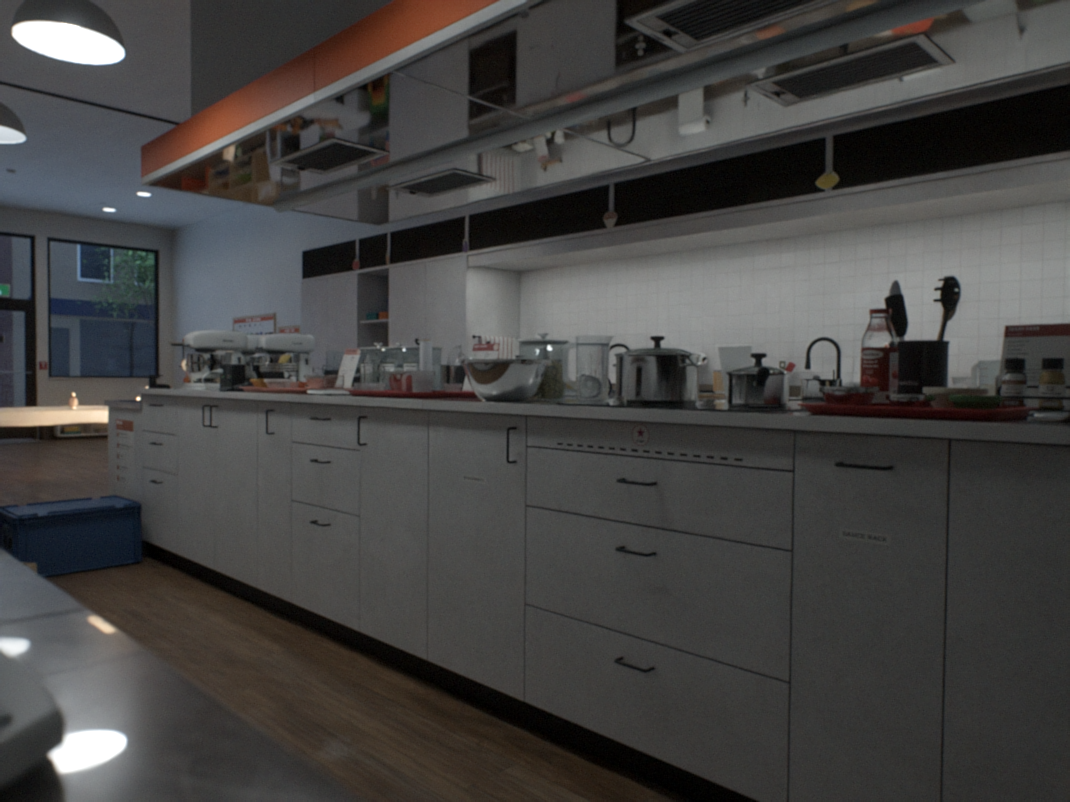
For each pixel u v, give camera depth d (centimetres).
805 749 162.4
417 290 755.7
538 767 204.8
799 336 552.4
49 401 1238.3
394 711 238.4
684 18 229.0
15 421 537.1
